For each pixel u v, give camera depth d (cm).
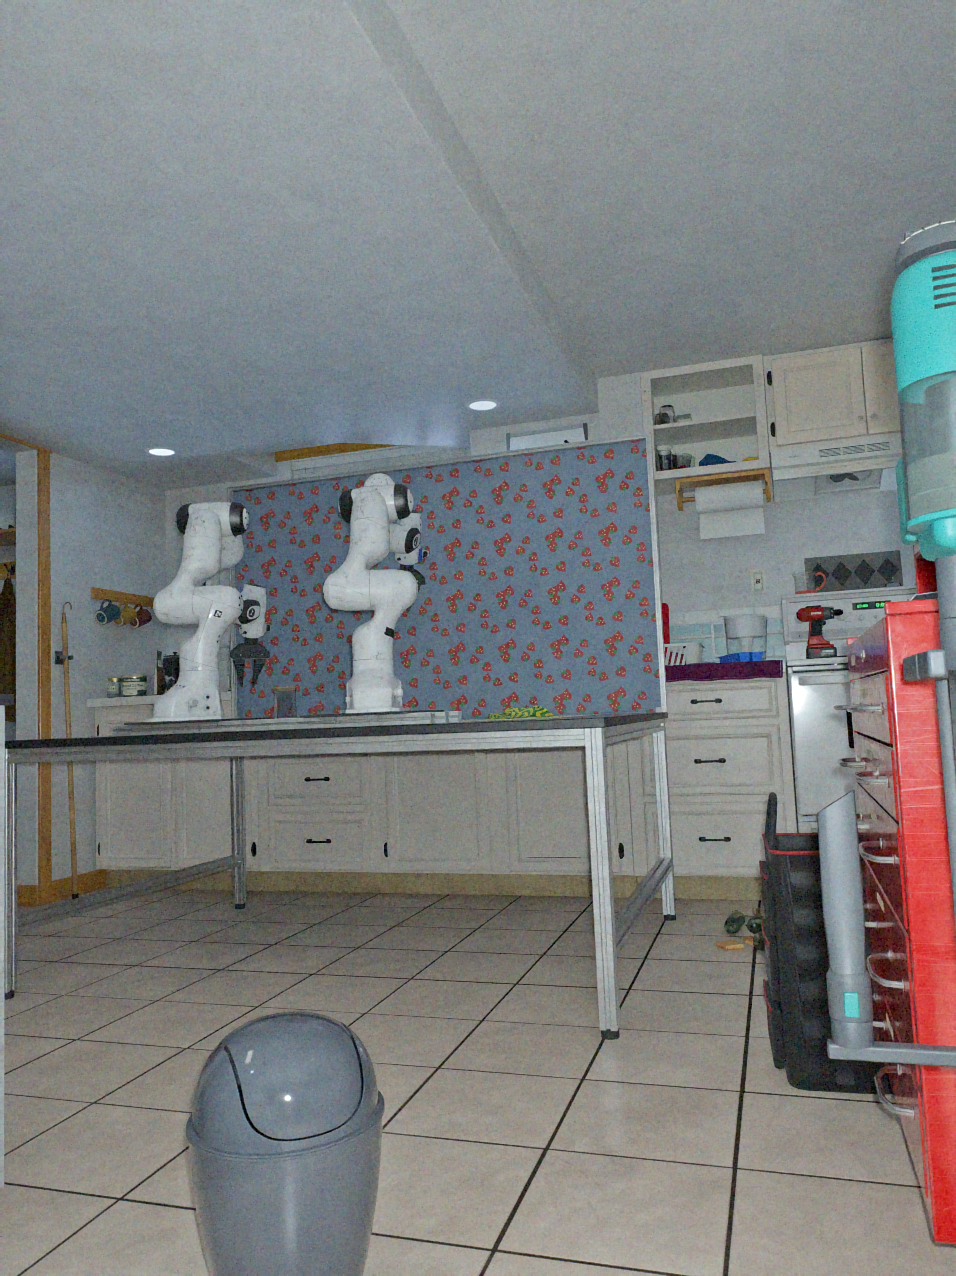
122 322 302.3
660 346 381.9
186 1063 212.3
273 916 369.4
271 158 217.8
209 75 189.1
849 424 383.0
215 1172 114.6
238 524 286.6
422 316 307.3
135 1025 241.0
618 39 205.6
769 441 394.0
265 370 348.6
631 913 246.5
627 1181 151.1
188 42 179.7
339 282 281.0
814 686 348.6
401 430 428.5
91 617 457.2
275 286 281.8
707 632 424.7
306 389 370.4
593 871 219.8
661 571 433.8
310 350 331.6
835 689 346.3
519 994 253.7
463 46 205.8
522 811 384.0
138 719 442.5
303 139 211.2
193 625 508.5
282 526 398.2
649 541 350.1
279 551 397.9
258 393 372.6
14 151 211.2
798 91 225.7
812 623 382.4
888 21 203.6
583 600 356.3
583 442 358.5
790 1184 148.1
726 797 361.2
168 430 414.4
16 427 401.7
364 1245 120.6
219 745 252.8
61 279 271.9
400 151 217.2
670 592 431.9
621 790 373.6
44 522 429.2
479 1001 249.1
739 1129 168.1
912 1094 118.7
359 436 434.9
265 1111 114.5
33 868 414.3
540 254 300.9
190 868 356.4
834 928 95.1
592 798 221.0
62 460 445.3
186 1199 151.3
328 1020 128.0
